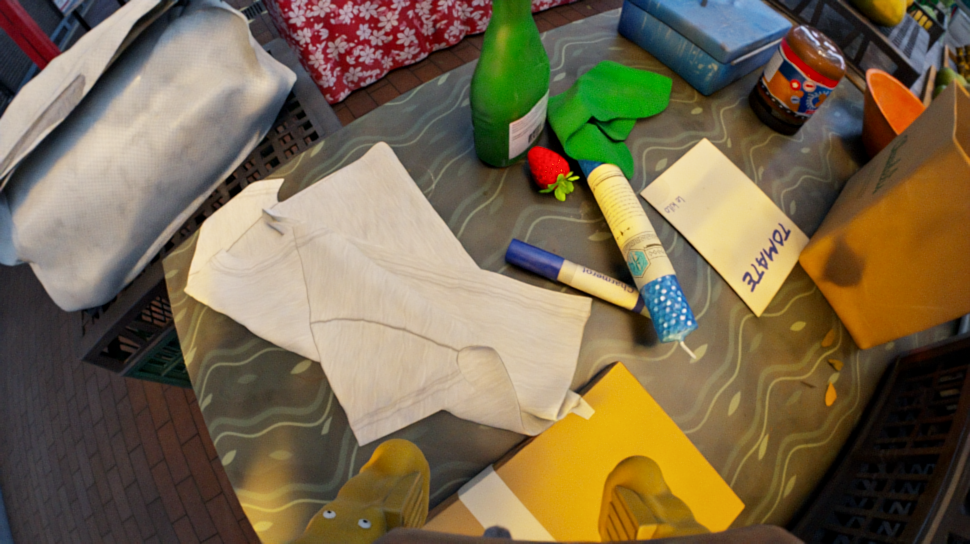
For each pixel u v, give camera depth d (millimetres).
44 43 2021
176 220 407
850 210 235
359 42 1369
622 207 273
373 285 277
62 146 238
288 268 302
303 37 1195
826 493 200
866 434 211
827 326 266
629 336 277
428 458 252
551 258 280
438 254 302
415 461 108
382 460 105
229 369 279
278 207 332
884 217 182
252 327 278
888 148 239
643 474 100
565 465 224
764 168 329
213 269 297
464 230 314
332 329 279
